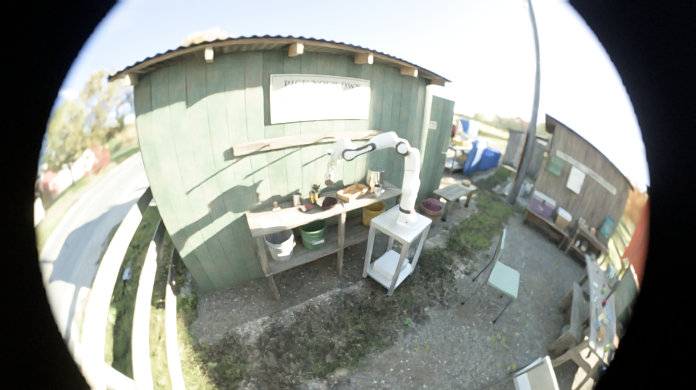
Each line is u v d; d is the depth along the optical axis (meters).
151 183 0.940
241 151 1.261
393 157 2.169
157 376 0.645
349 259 2.298
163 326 1.090
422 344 1.357
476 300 1.695
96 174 6.348
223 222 1.444
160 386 0.594
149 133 0.787
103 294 0.336
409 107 1.931
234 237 1.564
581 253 1.649
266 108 1.225
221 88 0.968
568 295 1.107
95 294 0.271
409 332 1.478
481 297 1.718
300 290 1.876
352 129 1.708
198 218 1.295
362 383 1.086
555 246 2.320
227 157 1.238
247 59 0.951
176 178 1.061
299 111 1.358
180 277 1.740
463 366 1.088
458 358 1.170
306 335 1.450
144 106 0.670
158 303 1.346
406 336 1.445
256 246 1.739
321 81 1.314
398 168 2.304
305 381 1.082
